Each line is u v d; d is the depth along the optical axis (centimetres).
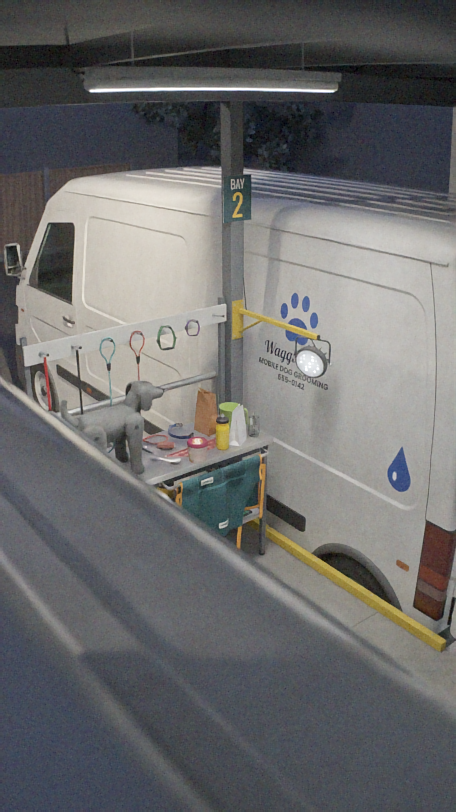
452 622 369.1
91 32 26.1
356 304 382.7
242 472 406.8
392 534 387.2
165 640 83.0
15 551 98.2
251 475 411.0
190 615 87.6
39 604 88.0
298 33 27.8
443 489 350.4
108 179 598.4
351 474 405.8
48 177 1580.7
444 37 26.8
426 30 24.8
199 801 39.0
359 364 386.3
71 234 1671.4
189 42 259.1
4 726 40.5
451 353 335.7
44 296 704.3
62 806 35.4
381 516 391.4
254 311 451.5
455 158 535.4
